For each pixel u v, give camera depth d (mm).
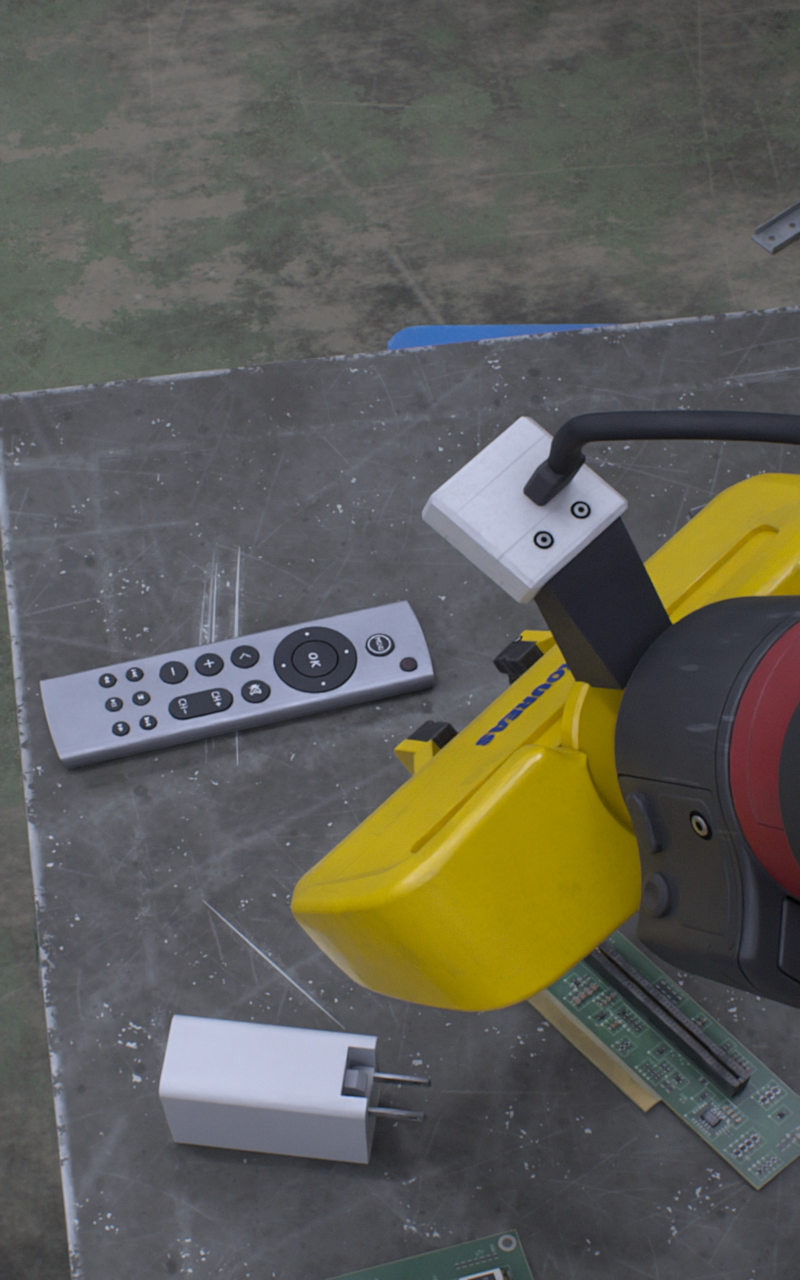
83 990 862
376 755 911
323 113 2247
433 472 978
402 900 621
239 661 919
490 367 1005
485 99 2255
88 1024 856
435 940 626
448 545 960
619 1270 809
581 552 610
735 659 574
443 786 672
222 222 2178
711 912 584
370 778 906
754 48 2288
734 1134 830
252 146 2226
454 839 620
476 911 623
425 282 2141
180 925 875
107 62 2283
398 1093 842
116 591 949
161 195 2195
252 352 2101
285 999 860
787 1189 823
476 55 2284
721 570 690
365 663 919
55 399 998
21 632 940
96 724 906
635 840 642
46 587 950
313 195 2194
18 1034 1776
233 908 879
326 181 2203
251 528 964
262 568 954
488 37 2297
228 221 2179
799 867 541
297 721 919
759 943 571
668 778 587
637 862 643
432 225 2175
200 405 996
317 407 995
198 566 955
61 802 901
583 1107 839
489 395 998
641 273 2145
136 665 919
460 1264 807
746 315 1019
